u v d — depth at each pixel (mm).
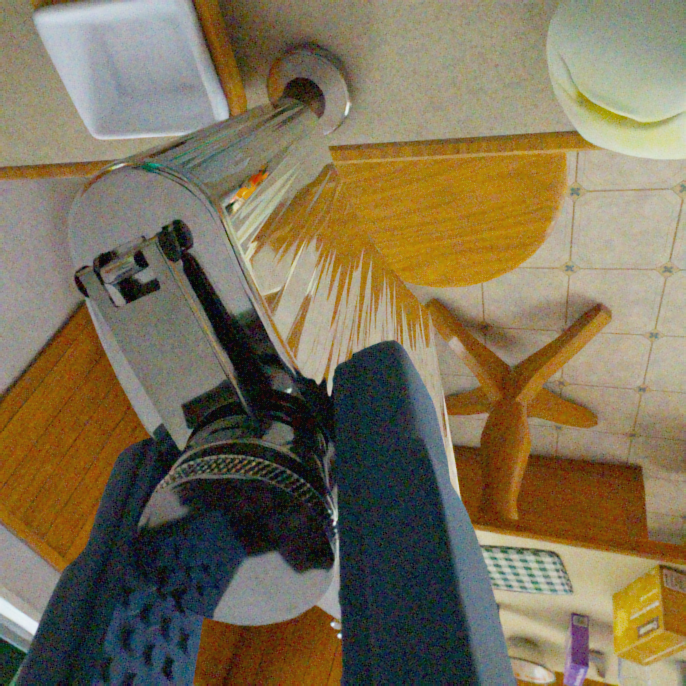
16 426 1265
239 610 77
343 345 109
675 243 1387
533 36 334
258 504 70
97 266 77
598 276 1512
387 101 386
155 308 73
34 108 477
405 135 400
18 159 523
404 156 411
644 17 235
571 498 1936
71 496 1423
